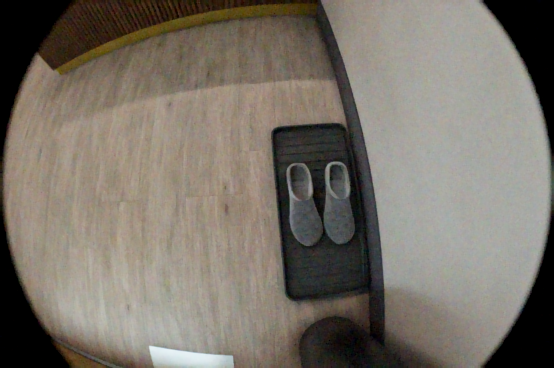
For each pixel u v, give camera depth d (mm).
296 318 662
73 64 985
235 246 726
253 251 722
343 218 682
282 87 879
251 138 822
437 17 246
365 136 678
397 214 508
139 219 752
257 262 712
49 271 684
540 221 129
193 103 870
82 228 742
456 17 204
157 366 601
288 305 674
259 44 951
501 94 173
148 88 906
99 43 912
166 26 976
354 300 671
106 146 836
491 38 157
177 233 739
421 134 383
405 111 429
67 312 638
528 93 128
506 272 175
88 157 826
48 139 872
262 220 747
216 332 650
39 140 877
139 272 702
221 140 823
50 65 878
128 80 930
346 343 421
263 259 715
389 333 505
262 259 715
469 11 173
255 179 782
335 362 355
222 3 895
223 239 733
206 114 854
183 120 851
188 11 903
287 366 615
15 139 905
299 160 787
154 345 628
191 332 648
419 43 321
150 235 737
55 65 899
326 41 929
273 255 717
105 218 754
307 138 811
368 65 570
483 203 232
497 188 204
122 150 827
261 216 750
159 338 637
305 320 659
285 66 909
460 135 272
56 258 703
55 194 784
